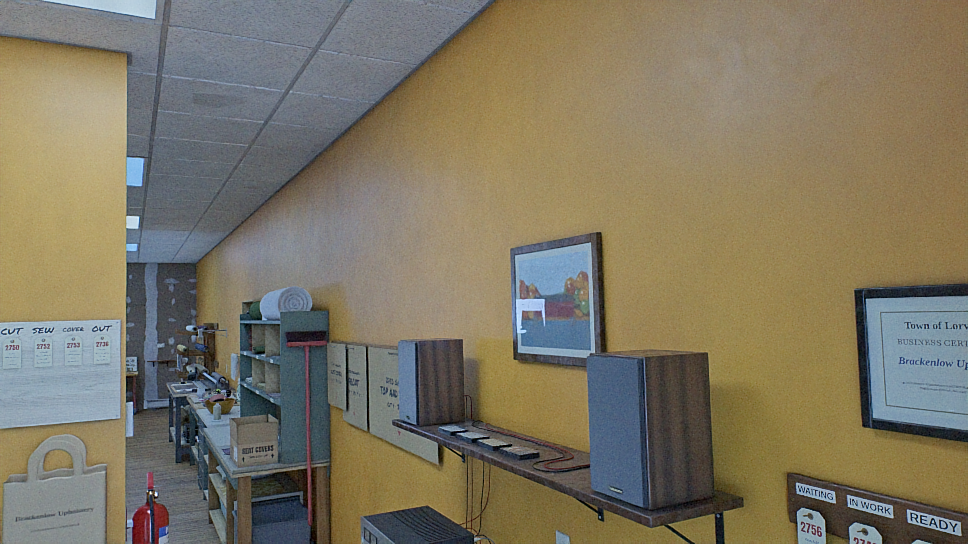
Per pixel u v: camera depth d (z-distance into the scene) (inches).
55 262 108.45
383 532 92.66
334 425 177.16
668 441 55.67
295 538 177.41
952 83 44.03
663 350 62.34
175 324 543.80
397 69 126.48
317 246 193.84
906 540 45.96
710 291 62.37
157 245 413.96
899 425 46.24
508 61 95.91
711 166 62.30
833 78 51.50
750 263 58.35
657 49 68.75
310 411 178.57
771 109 56.48
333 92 138.57
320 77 129.67
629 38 72.62
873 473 48.64
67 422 107.47
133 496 270.53
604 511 76.22
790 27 54.87
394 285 137.14
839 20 51.08
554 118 85.45
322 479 179.72
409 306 129.72
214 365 424.37
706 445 57.65
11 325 104.78
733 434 59.95
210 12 100.96
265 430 174.59
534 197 89.63
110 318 111.61
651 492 54.49
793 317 54.55
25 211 106.96
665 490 55.19
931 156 45.18
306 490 199.11
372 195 149.80
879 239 48.30
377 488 146.21
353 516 161.87
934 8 45.04
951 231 44.06
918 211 45.91
